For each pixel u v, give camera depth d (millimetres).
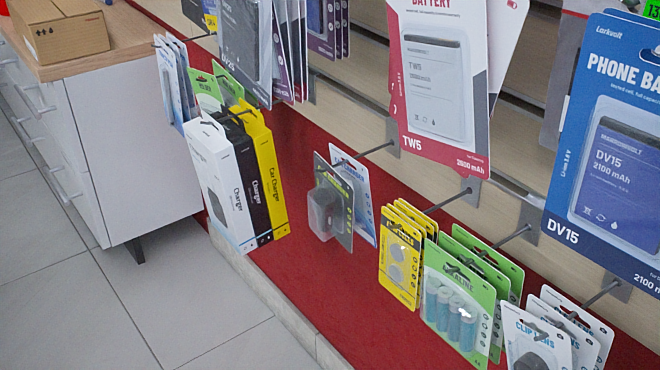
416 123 417
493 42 352
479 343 550
